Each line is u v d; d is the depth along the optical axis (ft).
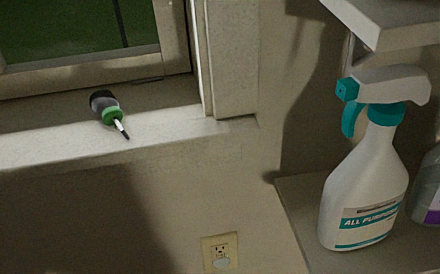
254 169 1.991
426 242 1.699
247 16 1.403
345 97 1.193
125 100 1.870
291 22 1.500
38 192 1.784
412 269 1.608
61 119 1.789
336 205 1.505
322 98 1.767
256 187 2.083
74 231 2.067
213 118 1.698
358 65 1.632
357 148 1.439
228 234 2.291
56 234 2.058
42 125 1.764
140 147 1.589
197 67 1.695
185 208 2.096
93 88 1.977
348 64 1.655
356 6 0.928
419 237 1.721
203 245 2.310
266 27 1.496
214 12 1.373
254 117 1.683
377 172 1.415
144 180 1.911
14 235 2.009
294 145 1.928
